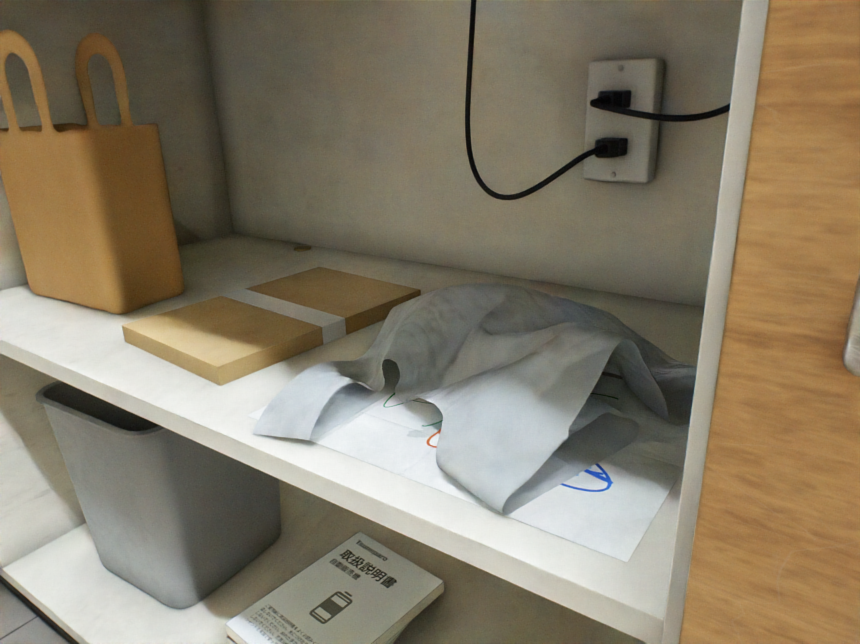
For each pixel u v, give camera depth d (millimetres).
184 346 590
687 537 269
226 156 1074
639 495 390
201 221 1068
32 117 833
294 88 942
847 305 191
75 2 849
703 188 664
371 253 955
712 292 232
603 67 655
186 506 777
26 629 916
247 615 751
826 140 181
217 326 636
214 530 827
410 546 926
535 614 801
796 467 214
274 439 466
